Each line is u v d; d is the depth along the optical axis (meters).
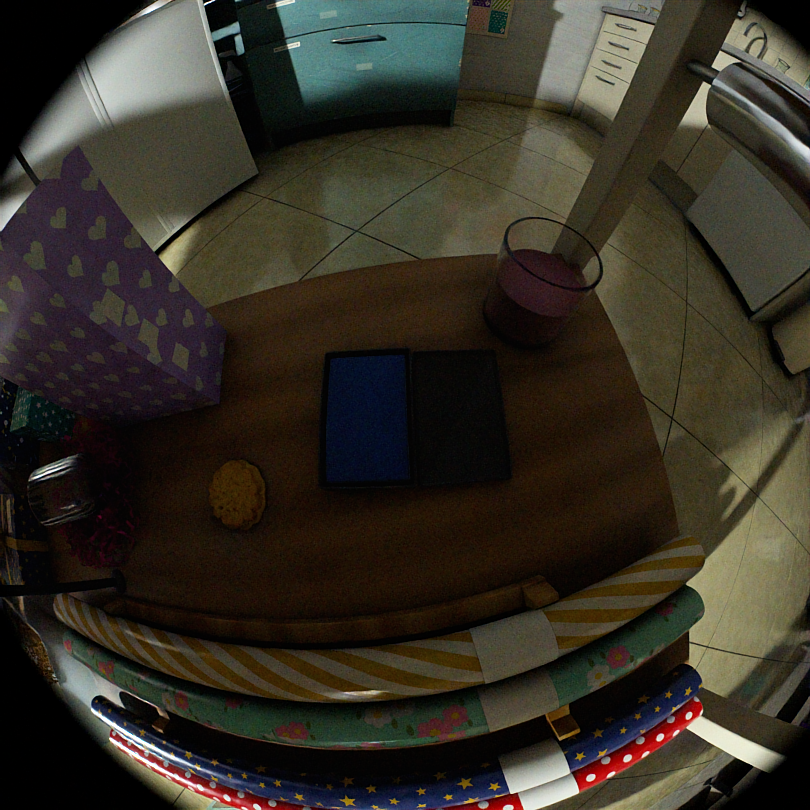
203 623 0.135
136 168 0.334
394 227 0.655
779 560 0.420
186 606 0.144
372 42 0.501
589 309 0.285
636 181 0.191
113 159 0.247
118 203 0.352
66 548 0.113
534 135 1.012
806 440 0.588
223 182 0.630
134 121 0.223
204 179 0.563
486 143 0.904
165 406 0.186
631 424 0.243
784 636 0.306
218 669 0.097
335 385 0.216
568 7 0.519
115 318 0.095
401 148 0.833
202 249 0.602
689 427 0.540
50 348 0.064
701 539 0.448
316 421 0.219
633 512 0.214
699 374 0.599
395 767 0.110
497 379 0.237
